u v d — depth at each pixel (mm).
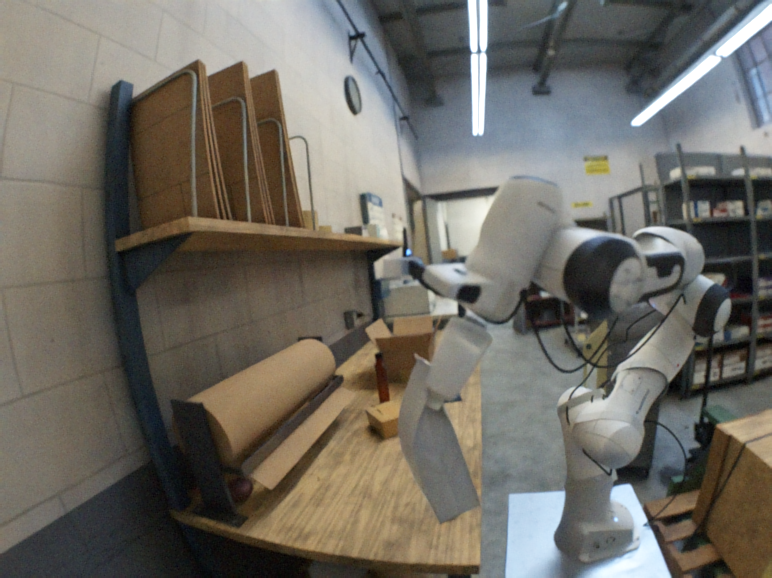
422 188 6103
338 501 727
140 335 651
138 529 556
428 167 6040
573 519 617
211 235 662
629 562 524
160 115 611
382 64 3816
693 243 481
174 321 818
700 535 931
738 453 809
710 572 740
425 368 512
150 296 744
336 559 552
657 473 1555
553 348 4441
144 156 646
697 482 1174
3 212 364
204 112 596
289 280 1462
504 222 391
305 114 1700
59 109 458
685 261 424
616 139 5243
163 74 752
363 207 2517
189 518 638
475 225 12044
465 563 499
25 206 411
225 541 822
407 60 5056
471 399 1250
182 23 787
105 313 606
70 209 519
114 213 595
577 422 607
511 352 4571
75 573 356
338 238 1257
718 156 2280
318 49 1889
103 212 607
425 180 6076
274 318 1319
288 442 826
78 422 492
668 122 4827
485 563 1272
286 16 1466
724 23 2314
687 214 2138
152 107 610
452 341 373
